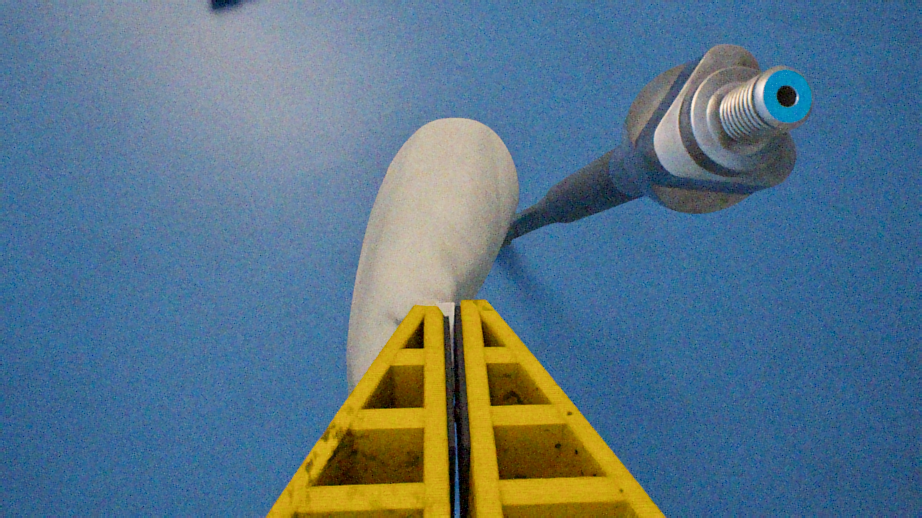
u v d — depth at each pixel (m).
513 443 0.090
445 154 0.140
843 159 0.455
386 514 0.077
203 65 0.395
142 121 0.388
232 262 0.391
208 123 0.394
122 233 0.383
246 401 0.388
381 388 0.095
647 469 0.422
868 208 0.456
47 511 0.369
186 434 0.382
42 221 0.377
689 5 0.445
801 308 0.444
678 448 0.426
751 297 0.439
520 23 0.426
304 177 0.400
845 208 0.453
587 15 0.433
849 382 0.446
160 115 0.390
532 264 0.418
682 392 0.428
